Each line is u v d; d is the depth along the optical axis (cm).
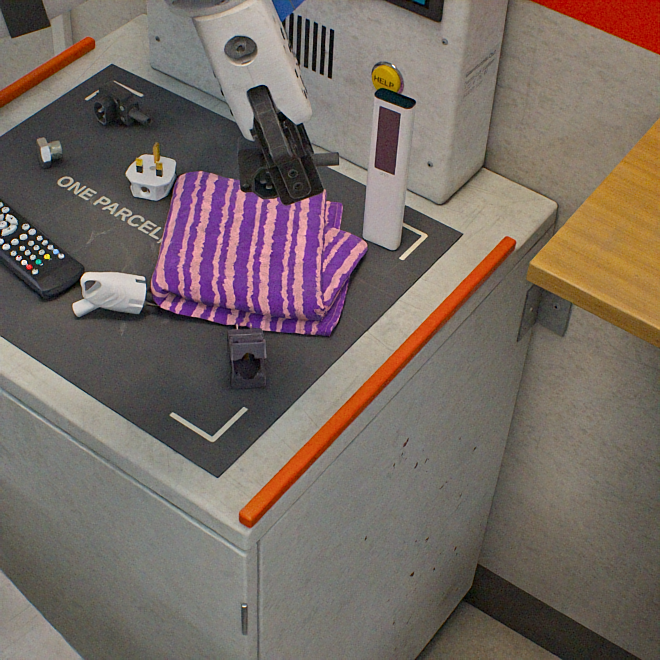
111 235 126.1
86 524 121.1
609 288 97.6
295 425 109.9
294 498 106.8
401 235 128.0
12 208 125.3
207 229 122.3
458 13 115.0
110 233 126.3
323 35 127.1
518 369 150.2
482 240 128.3
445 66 119.8
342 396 112.5
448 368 126.5
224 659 119.8
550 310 143.3
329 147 136.5
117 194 130.7
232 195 126.9
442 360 123.6
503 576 180.7
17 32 63.0
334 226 127.7
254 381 111.8
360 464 117.2
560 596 175.0
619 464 151.7
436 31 117.9
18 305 118.5
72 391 111.5
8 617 112.3
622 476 152.6
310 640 130.0
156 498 108.0
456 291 120.7
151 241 125.7
